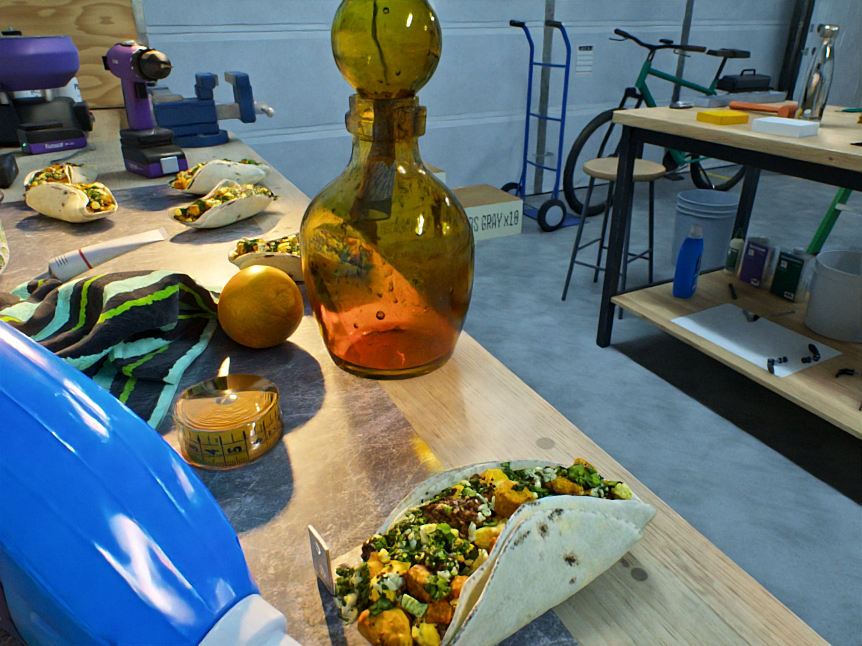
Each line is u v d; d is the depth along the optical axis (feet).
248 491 1.185
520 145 13.585
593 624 0.921
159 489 0.726
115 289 1.529
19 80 4.725
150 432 0.775
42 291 1.719
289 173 11.509
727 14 14.773
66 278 2.123
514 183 12.809
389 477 1.218
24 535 0.630
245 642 0.685
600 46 13.501
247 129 10.858
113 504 0.682
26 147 4.285
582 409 6.477
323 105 11.293
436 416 1.409
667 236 11.579
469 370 1.593
